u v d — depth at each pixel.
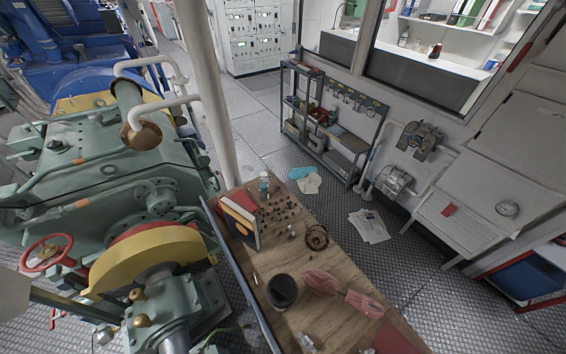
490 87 1.126
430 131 1.369
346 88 1.915
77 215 1.140
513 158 0.998
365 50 1.630
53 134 1.450
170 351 0.992
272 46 4.154
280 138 2.824
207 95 0.771
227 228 0.924
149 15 6.810
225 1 3.278
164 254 1.205
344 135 2.050
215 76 0.741
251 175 2.324
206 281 1.362
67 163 1.163
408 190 1.688
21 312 0.766
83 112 1.545
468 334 1.367
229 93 3.730
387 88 1.605
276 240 0.887
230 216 0.769
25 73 2.036
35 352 1.250
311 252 0.854
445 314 1.442
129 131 1.172
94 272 1.076
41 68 2.080
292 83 2.599
